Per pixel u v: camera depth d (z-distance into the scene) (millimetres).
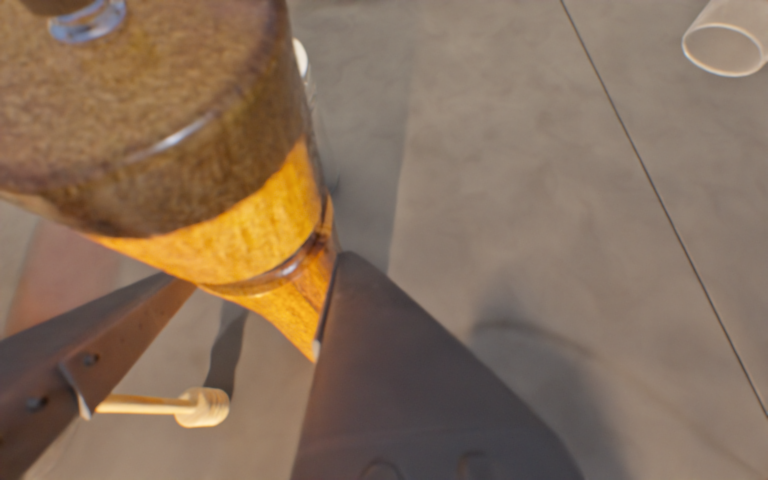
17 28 54
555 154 285
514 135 295
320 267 110
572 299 240
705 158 276
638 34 331
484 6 358
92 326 79
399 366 57
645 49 324
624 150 283
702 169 273
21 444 59
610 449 205
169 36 51
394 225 268
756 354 221
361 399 50
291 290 106
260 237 73
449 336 65
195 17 53
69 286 263
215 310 250
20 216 290
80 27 50
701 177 270
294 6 374
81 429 225
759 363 219
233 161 53
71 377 68
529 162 284
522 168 282
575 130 293
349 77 330
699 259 246
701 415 209
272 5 54
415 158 291
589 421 211
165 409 176
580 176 276
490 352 229
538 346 229
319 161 86
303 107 67
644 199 266
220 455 215
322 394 53
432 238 263
